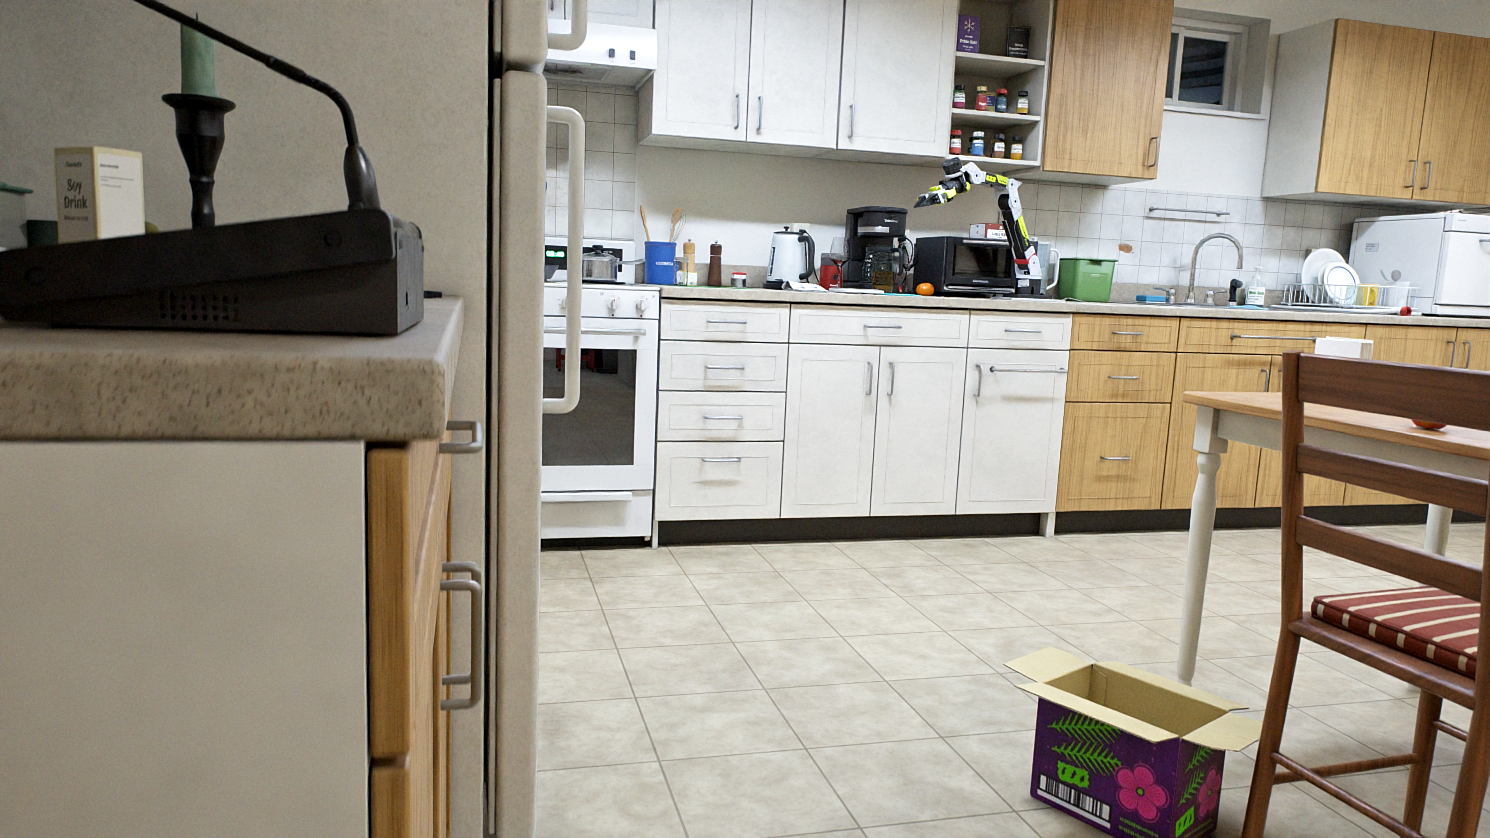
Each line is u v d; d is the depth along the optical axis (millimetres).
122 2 1248
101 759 437
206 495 432
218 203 1308
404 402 447
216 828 453
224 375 426
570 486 3386
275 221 522
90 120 1258
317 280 543
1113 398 3895
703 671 2448
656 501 3476
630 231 3927
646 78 3613
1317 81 4338
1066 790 1849
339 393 439
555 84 3775
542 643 2585
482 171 1385
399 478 453
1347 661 2706
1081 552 3719
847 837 1744
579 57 3371
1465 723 2335
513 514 1466
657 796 1853
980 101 3940
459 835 1518
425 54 1345
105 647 430
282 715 453
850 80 3734
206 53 889
